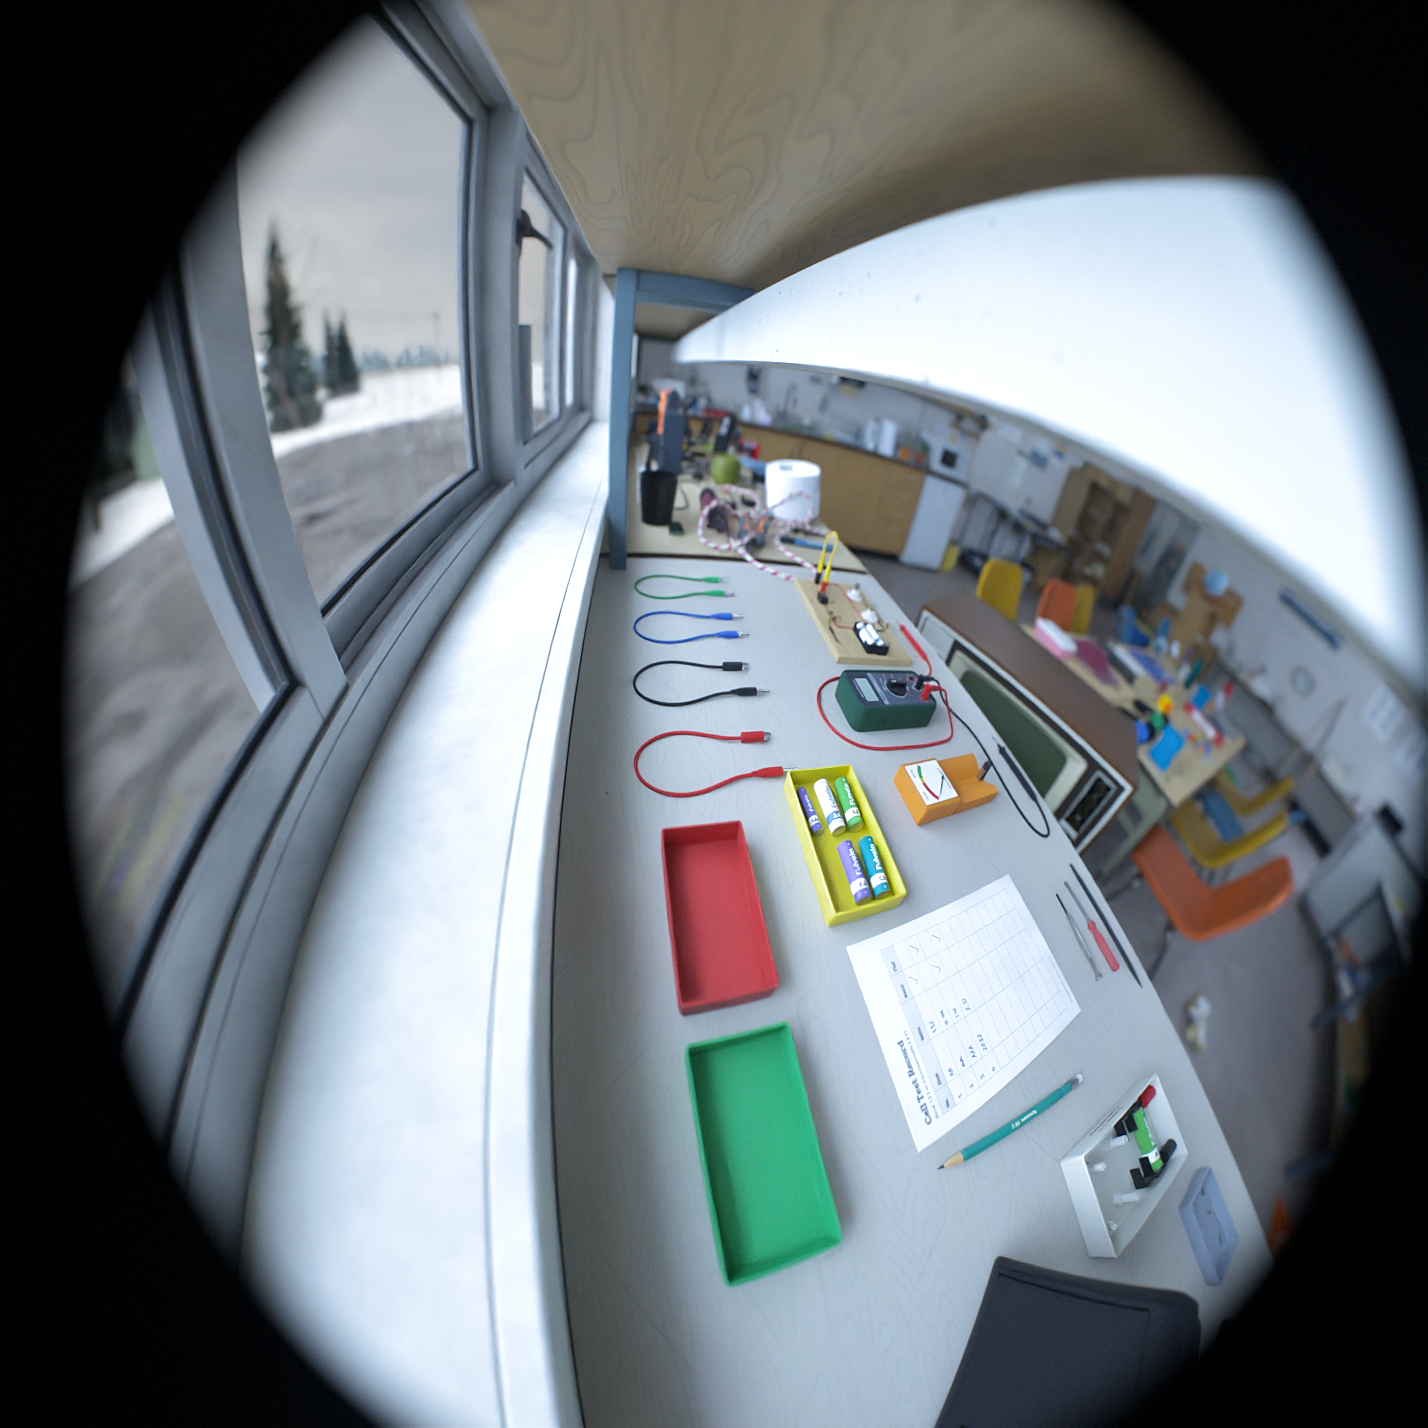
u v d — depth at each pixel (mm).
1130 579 5731
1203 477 50
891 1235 150
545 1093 134
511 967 153
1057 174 71
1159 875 960
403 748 215
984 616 1079
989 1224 148
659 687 453
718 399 3071
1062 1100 201
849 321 191
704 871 308
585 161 136
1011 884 341
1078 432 81
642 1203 152
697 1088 202
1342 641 1788
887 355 163
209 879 71
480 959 151
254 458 89
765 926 263
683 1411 77
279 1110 68
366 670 200
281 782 123
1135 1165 152
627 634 514
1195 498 55
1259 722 3087
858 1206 163
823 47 58
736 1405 82
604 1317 105
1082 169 62
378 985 124
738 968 260
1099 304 63
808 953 277
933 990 264
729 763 394
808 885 317
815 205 175
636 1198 153
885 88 69
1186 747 1134
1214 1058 815
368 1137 83
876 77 65
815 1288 130
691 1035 225
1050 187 80
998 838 383
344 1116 83
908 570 3810
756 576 708
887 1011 251
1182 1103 177
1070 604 2018
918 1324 112
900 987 264
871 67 62
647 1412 74
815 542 865
